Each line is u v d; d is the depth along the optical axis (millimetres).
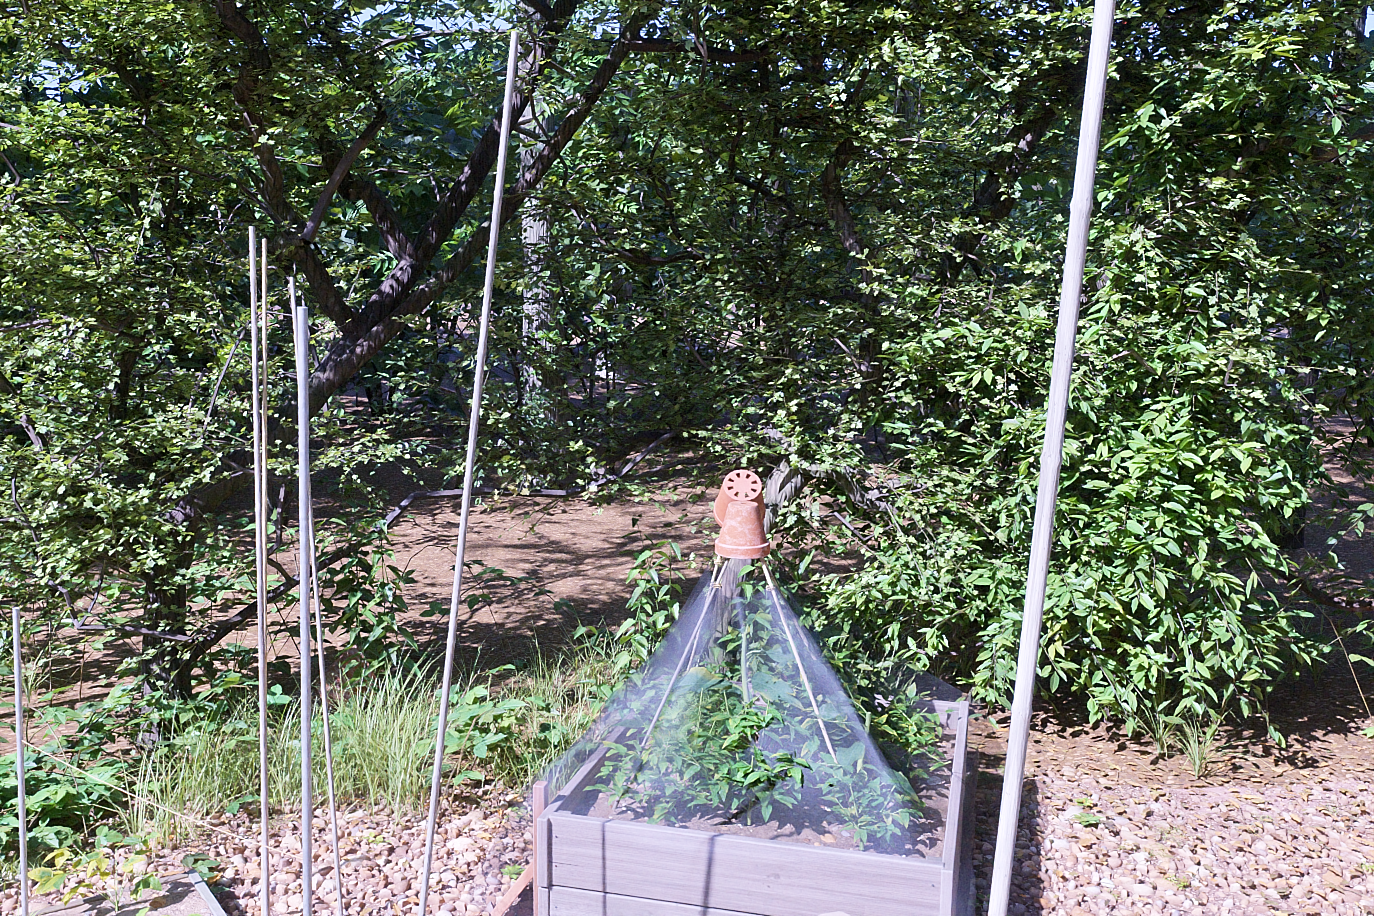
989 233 4504
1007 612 4936
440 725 1699
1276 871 3903
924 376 5039
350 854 4007
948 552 4818
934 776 3801
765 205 10878
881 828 3227
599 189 9745
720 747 3451
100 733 4283
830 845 3346
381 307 5062
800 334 5082
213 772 4243
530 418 9529
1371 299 4913
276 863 3940
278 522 4496
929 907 3104
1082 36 4408
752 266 5096
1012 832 1056
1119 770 4700
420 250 5141
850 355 4881
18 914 3349
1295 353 4751
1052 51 4221
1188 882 3858
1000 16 4500
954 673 5323
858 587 5015
